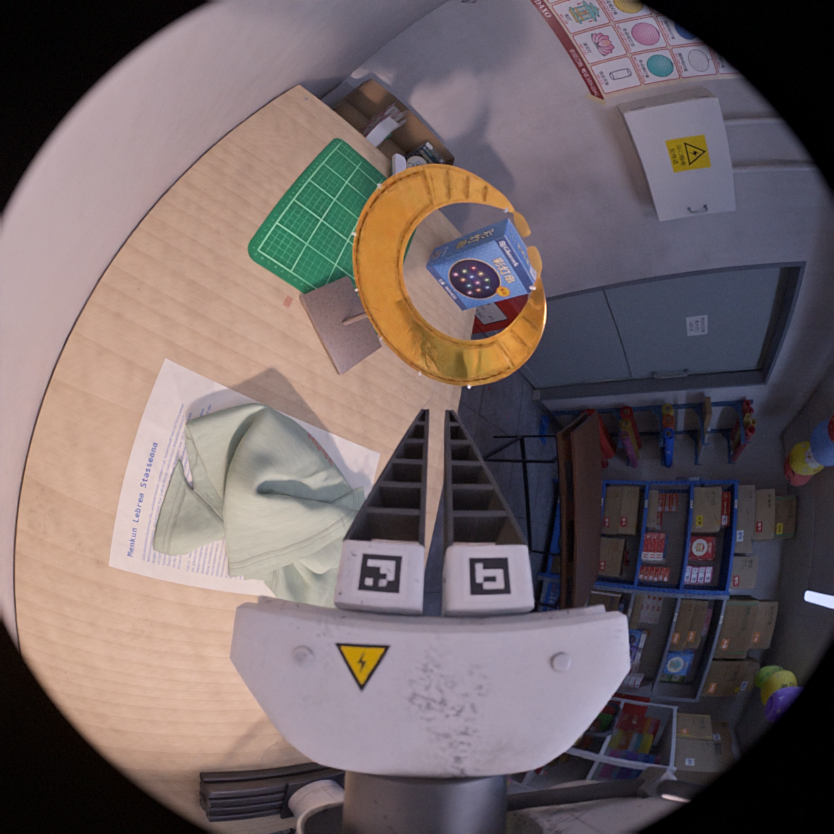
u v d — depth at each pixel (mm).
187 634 230
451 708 61
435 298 559
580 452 1478
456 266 518
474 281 537
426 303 540
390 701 63
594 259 1273
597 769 1076
